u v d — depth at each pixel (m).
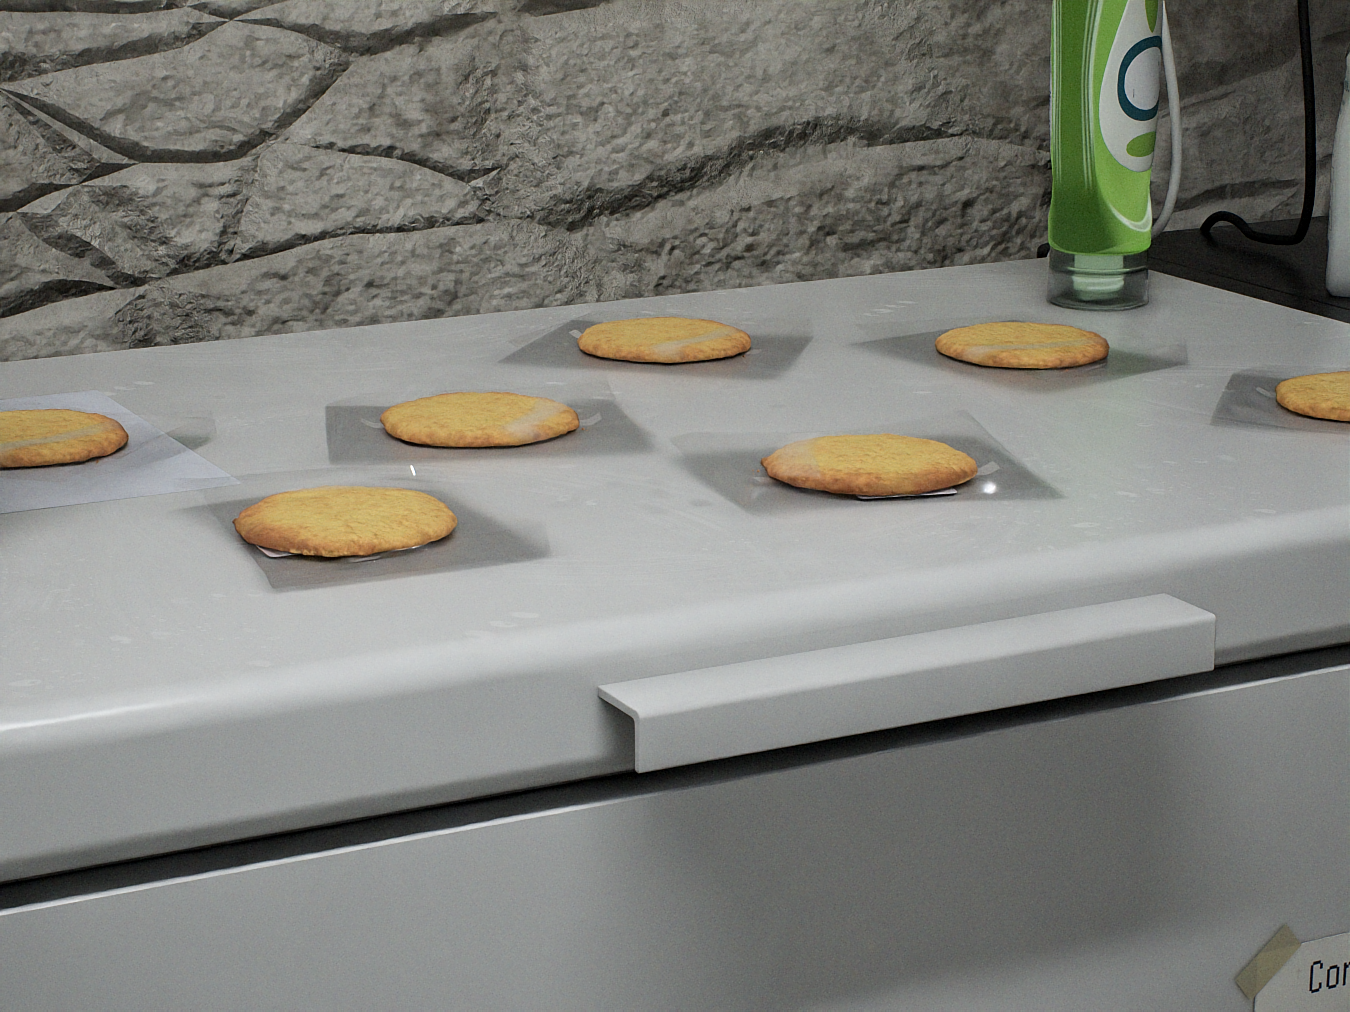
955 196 1.972
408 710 1.102
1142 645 1.211
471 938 1.142
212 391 1.515
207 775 1.071
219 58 1.720
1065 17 1.660
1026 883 1.260
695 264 1.893
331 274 1.781
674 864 1.177
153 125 1.711
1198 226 2.069
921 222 1.964
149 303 1.733
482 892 1.139
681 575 1.201
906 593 1.197
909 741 1.222
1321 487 1.333
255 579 1.195
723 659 1.161
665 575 1.201
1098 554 1.241
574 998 1.169
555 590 1.181
